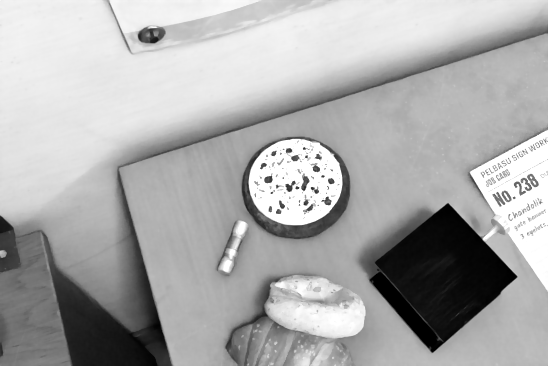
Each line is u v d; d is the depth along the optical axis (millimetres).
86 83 674
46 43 606
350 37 752
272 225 749
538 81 818
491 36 851
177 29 633
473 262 680
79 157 790
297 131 802
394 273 678
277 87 795
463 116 804
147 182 785
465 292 671
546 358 711
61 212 895
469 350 716
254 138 800
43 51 614
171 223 768
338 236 759
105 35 621
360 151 792
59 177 815
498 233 757
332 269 747
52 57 625
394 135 798
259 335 686
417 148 792
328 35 735
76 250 1016
